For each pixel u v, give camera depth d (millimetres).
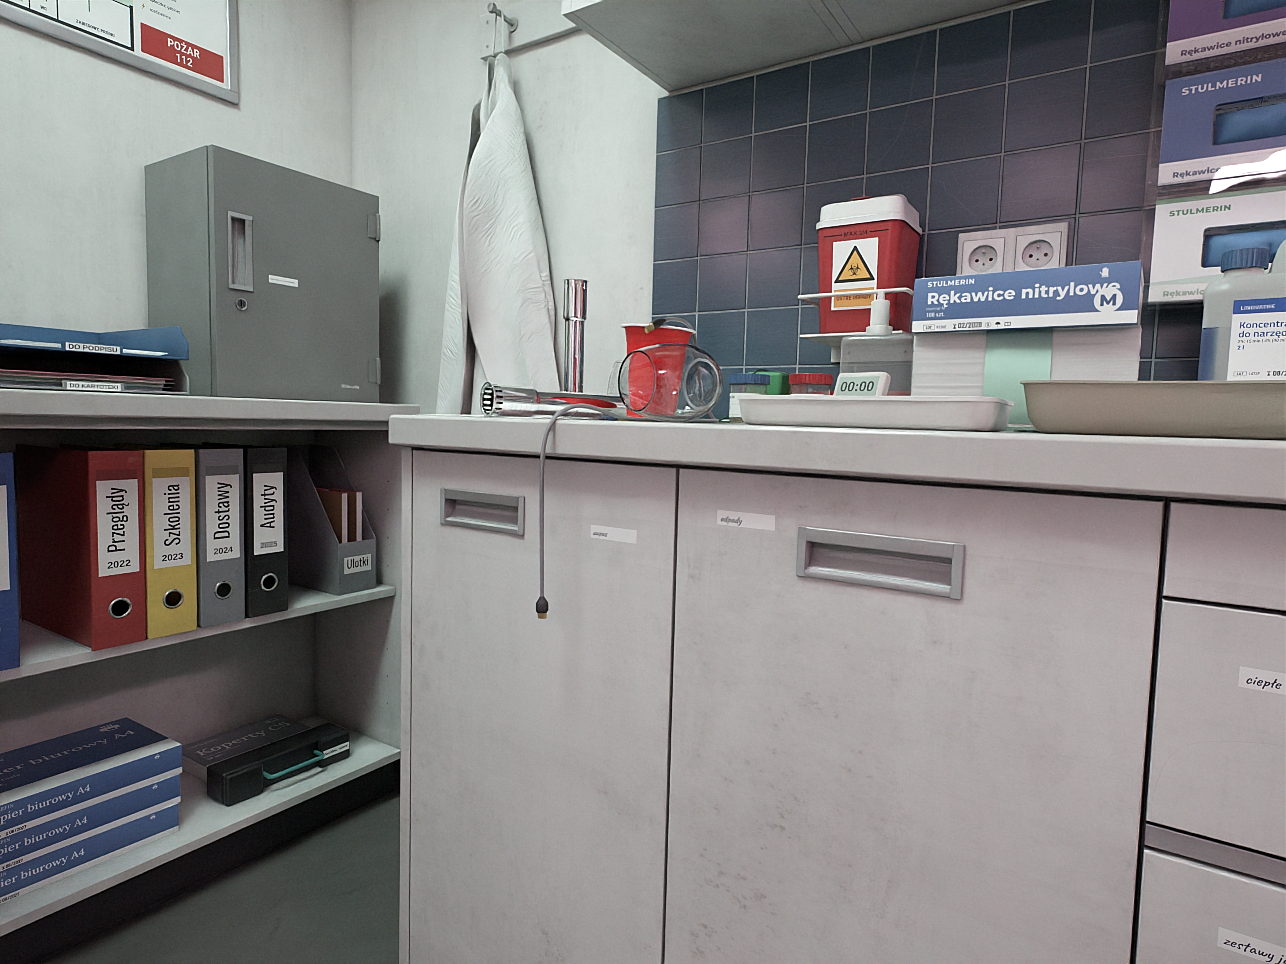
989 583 592
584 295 1178
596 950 832
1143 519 534
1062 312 842
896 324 1077
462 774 939
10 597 1101
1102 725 554
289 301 1502
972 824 607
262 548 1413
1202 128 898
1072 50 1033
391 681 1705
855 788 660
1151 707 554
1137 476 518
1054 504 564
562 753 846
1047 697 573
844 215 1081
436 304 1766
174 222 1449
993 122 1090
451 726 947
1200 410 595
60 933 1211
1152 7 982
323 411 1443
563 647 838
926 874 629
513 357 1536
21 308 1374
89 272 1457
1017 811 588
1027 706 581
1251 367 776
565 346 1186
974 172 1107
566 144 1532
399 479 1658
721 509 720
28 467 1298
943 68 1124
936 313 918
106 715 1494
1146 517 533
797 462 654
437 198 1748
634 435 748
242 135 1682
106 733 1391
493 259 1524
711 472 724
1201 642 519
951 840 617
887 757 643
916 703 627
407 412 1608
